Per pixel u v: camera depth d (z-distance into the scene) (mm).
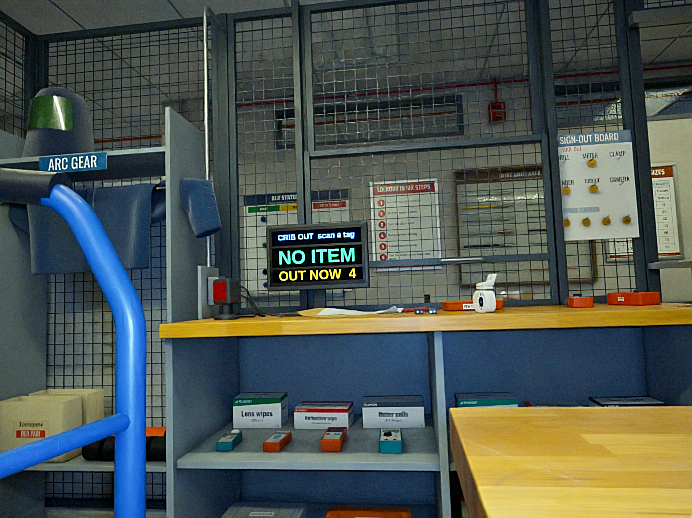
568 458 342
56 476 2317
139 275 2333
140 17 2756
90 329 2347
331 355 2164
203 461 1579
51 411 1941
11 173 439
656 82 3558
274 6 2698
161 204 2067
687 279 3441
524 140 2068
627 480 299
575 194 2053
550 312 1429
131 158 2002
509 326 1427
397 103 3795
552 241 2025
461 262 2067
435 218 3694
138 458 412
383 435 1650
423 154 3746
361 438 1764
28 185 432
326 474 2131
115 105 3964
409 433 1805
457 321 1447
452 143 2107
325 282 1947
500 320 1431
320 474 2134
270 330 1519
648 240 2007
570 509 263
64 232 2054
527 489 291
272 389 2188
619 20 2093
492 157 3677
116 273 424
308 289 1956
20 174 437
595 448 361
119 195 2036
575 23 2983
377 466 1506
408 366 2117
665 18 2012
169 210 1900
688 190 3481
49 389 2230
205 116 2039
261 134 3928
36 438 1941
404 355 2123
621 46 2084
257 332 1524
